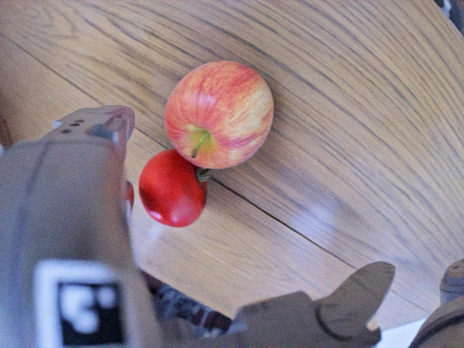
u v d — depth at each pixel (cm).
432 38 8.9
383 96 12.8
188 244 34.4
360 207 19.0
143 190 16.8
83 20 16.5
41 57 21.3
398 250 20.4
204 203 18.8
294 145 17.9
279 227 24.5
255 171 20.9
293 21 12.2
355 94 13.6
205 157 14.4
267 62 14.6
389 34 10.3
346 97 14.0
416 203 16.3
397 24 9.6
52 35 18.7
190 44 15.5
